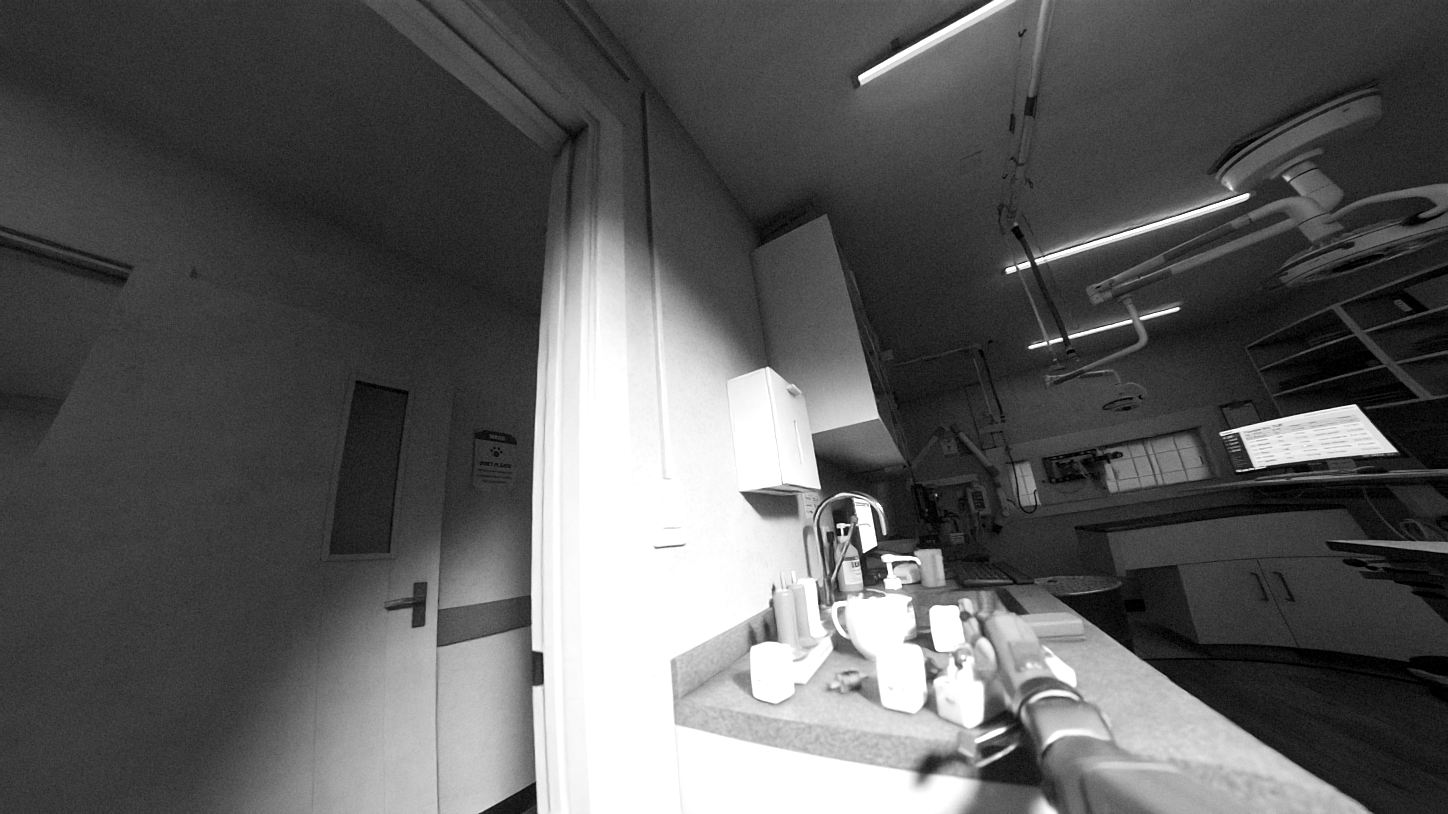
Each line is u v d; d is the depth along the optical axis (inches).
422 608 46.98
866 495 41.02
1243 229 63.88
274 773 31.43
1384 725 48.13
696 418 31.26
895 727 15.33
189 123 34.90
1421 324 69.95
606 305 23.68
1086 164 50.75
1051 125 44.96
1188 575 72.87
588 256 24.13
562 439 21.25
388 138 41.34
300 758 33.31
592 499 19.92
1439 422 75.43
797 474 35.43
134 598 27.56
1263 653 64.73
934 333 105.76
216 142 37.13
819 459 63.60
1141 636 88.40
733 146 48.57
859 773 15.20
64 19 28.06
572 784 16.31
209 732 28.94
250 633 33.15
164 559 29.49
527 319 80.06
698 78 39.76
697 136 46.81
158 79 31.31
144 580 28.23
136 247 33.07
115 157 33.29
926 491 136.30
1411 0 35.19
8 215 28.27
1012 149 49.07
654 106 39.03
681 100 42.10
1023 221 63.41
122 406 29.26
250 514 35.52
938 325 101.25
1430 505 55.58
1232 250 47.83
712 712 19.77
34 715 23.65
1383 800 38.45
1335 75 39.79
